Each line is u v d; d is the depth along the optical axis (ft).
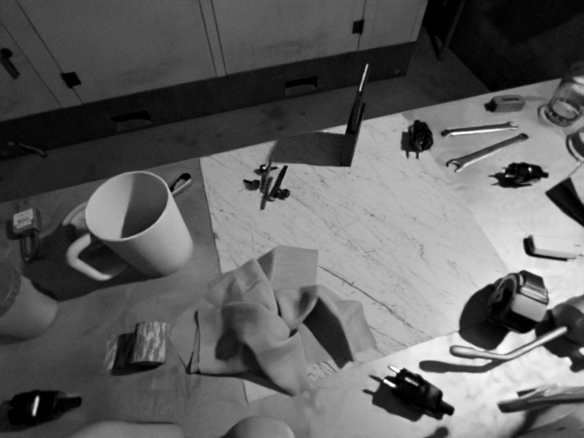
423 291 1.633
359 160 2.098
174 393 1.404
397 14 5.832
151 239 1.382
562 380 1.412
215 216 1.880
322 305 1.489
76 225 1.845
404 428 1.328
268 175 1.995
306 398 1.392
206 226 1.852
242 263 1.723
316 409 1.369
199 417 1.355
